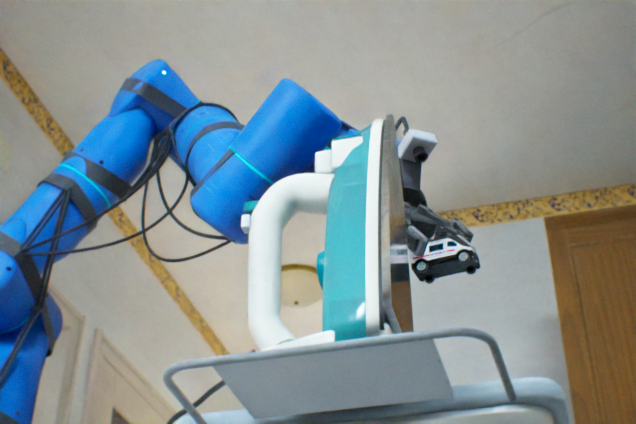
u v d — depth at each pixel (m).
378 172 0.939
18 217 1.481
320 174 0.981
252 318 0.909
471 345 3.513
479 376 3.438
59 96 3.348
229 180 1.252
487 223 3.785
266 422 0.929
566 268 2.928
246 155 1.251
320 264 0.916
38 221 1.474
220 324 4.626
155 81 1.562
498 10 3.019
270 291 0.922
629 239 2.933
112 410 3.561
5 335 1.471
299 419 0.922
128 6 3.015
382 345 0.806
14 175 3.124
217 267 4.221
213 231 4.000
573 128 3.466
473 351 3.498
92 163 1.518
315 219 3.927
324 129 1.256
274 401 0.894
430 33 3.099
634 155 3.586
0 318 1.441
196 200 1.269
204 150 1.350
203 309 4.513
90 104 3.380
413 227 1.082
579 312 2.836
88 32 3.105
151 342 3.964
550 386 0.880
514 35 3.104
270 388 0.872
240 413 0.941
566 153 3.579
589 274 2.899
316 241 4.054
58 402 3.156
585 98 3.339
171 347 4.158
